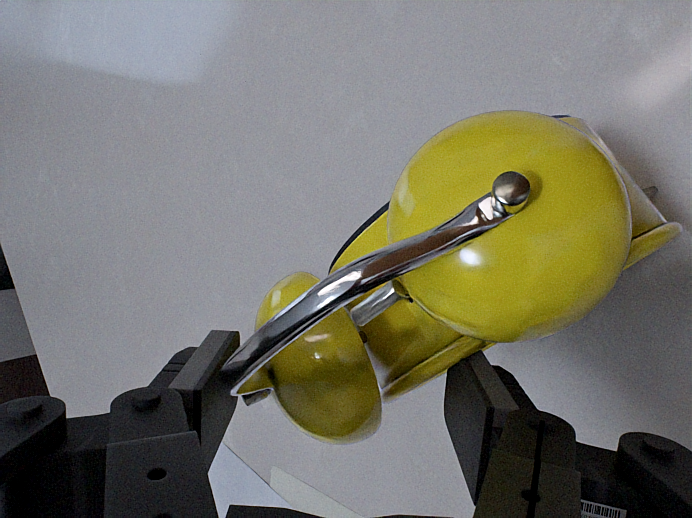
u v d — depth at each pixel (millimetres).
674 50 191
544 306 97
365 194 282
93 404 501
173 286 401
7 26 549
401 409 280
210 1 347
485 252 97
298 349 127
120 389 466
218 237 363
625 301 208
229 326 363
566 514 64
